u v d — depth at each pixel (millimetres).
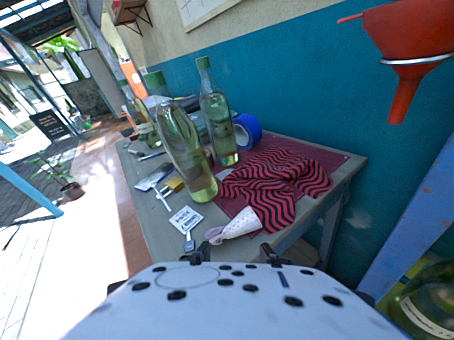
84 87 6842
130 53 1924
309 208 359
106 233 1528
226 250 327
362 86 394
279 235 327
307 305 52
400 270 250
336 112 468
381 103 382
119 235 1472
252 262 303
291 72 514
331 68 425
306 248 826
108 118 6225
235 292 57
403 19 159
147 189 539
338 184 395
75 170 2904
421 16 150
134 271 1172
